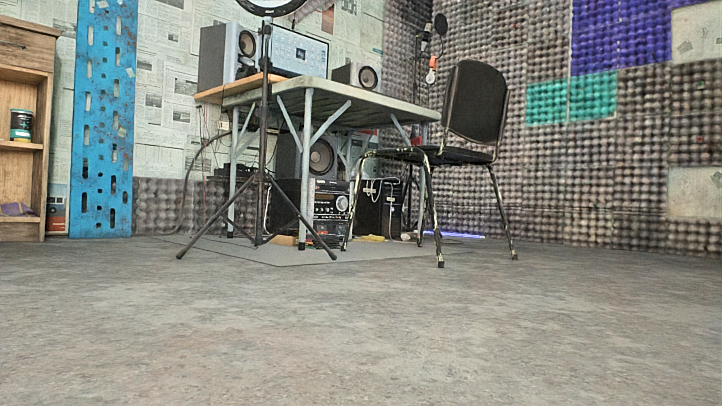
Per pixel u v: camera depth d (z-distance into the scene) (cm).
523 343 72.1
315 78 190.2
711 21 252.4
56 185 206.8
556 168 309.7
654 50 271.7
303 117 274.0
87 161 215.4
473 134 179.3
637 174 273.6
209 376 53.0
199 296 95.9
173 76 242.8
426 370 58.4
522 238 325.5
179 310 83.2
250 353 61.8
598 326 85.0
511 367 60.8
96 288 98.6
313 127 309.7
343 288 112.8
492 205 341.7
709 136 250.2
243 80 208.1
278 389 50.3
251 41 244.2
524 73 328.5
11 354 56.5
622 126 281.1
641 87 275.8
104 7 214.3
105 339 64.5
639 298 116.0
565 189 303.9
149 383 50.1
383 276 134.8
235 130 237.1
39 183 185.5
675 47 264.6
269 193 283.6
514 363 62.4
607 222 285.2
